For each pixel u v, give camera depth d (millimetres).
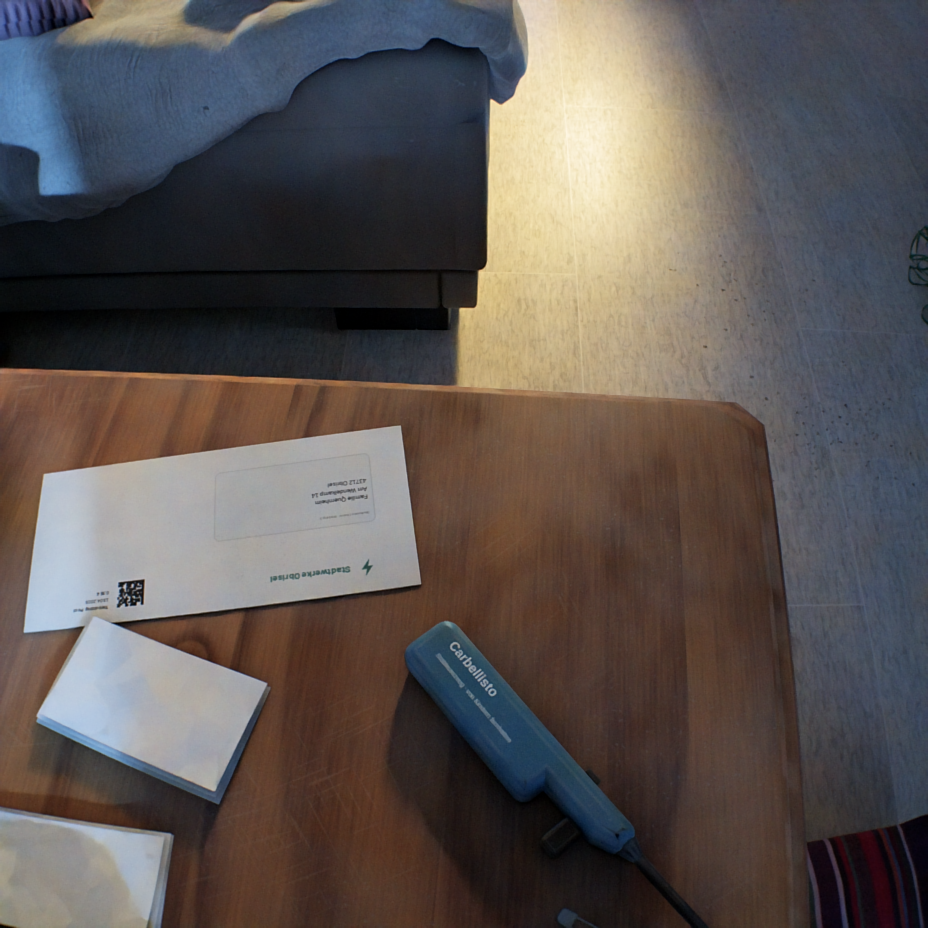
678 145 1378
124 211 938
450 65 798
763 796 369
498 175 1331
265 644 417
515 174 1332
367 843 362
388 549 445
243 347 1133
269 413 498
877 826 767
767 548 449
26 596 431
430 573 438
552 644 415
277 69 765
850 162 1361
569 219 1268
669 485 466
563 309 1162
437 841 362
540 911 344
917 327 1142
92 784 375
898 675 857
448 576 437
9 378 519
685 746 384
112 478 473
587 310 1160
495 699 380
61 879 343
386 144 864
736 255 1223
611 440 483
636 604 426
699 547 444
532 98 1458
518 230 1255
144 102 802
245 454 481
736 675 403
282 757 385
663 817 366
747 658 408
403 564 440
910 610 899
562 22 1623
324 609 427
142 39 788
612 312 1158
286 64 768
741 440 482
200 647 416
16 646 415
